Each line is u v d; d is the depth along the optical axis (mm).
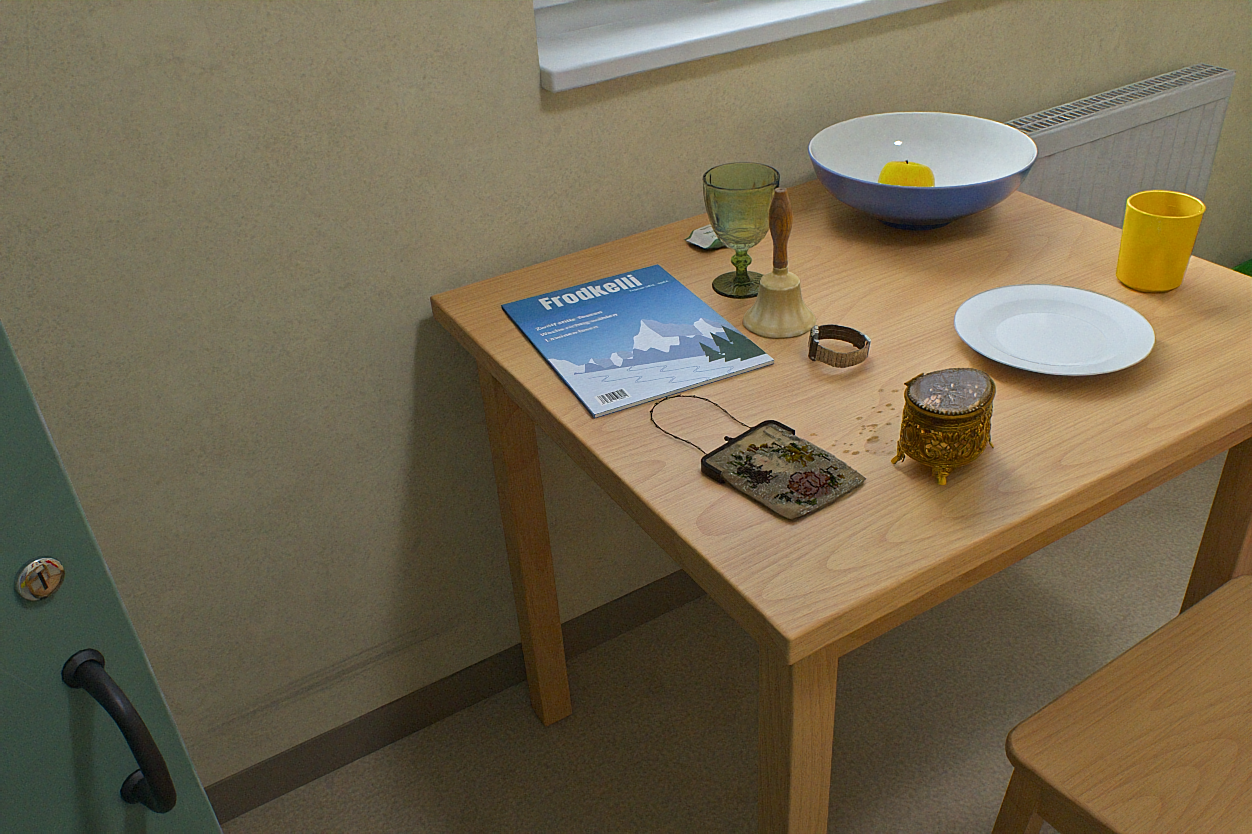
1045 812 1063
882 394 1080
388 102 1230
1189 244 1185
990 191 1293
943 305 1229
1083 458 970
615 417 1076
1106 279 1256
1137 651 1142
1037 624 1812
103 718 551
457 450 1503
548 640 1606
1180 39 1922
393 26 1194
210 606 1409
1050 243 1347
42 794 537
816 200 1511
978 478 955
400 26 1198
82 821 561
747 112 1499
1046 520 928
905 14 1567
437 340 1406
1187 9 1894
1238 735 1044
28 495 484
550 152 1367
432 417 1456
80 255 1133
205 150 1150
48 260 1119
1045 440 997
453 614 1639
